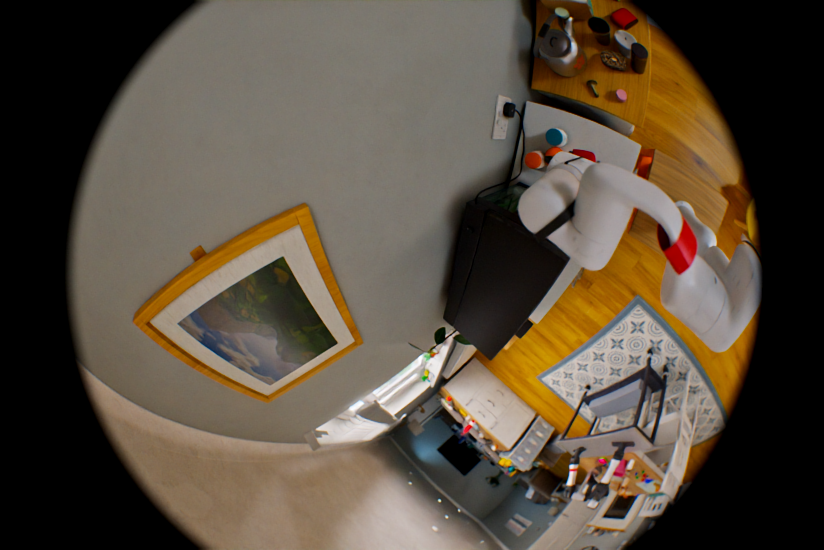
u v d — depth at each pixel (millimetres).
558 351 1744
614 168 132
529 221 248
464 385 2876
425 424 5991
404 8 156
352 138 297
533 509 2361
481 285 643
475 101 399
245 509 226
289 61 148
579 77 300
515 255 484
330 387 761
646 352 880
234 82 119
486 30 250
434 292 879
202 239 209
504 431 2305
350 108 259
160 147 89
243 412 457
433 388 3468
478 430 2539
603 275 1110
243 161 202
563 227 215
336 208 362
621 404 912
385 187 408
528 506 2618
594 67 236
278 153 233
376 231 466
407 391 2726
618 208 135
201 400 307
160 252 154
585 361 1478
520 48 332
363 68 220
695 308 73
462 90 356
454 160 490
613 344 1169
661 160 266
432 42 235
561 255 382
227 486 259
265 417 559
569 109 634
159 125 69
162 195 126
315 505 589
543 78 393
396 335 879
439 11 180
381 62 227
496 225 489
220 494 195
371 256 502
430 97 328
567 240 216
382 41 196
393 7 148
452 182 539
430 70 282
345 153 307
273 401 544
